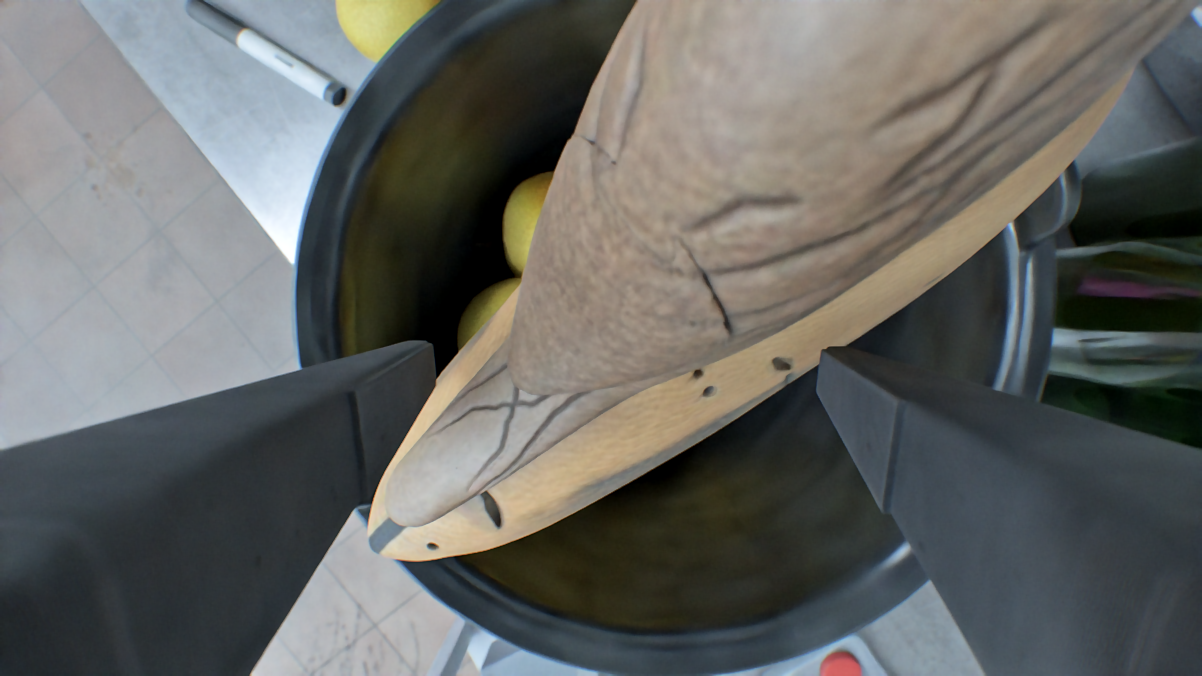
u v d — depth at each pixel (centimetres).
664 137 5.9
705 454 45.1
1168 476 5.6
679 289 6.9
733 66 5.3
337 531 8.4
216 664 5.9
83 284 145.8
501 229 44.2
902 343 33.7
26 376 147.9
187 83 52.5
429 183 31.8
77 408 148.2
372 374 9.6
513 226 38.2
